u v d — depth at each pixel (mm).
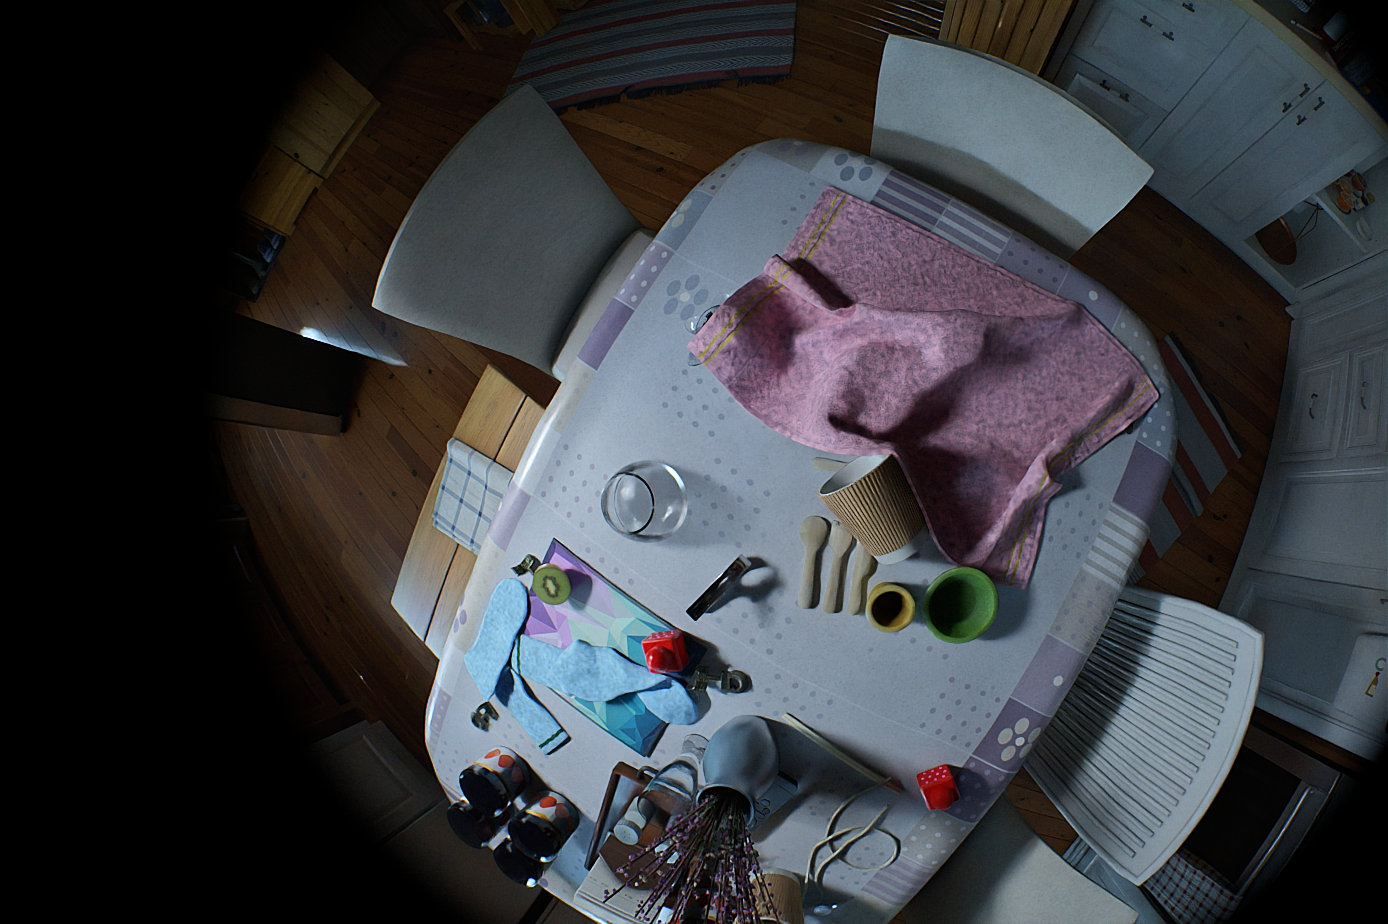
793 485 553
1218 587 1235
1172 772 433
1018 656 517
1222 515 1278
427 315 572
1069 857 1022
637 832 399
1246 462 1309
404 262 512
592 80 1555
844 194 613
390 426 1299
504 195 621
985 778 480
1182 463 1300
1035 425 563
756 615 526
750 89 1532
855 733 500
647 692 492
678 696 489
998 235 598
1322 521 911
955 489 542
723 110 1513
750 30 1595
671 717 488
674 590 529
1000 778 478
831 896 448
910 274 595
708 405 568
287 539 1193
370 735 951
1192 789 387
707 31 1598
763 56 1562
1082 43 1072
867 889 450
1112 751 548
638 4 1653
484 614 509
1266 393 1354
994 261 602
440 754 458
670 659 472
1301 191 966
